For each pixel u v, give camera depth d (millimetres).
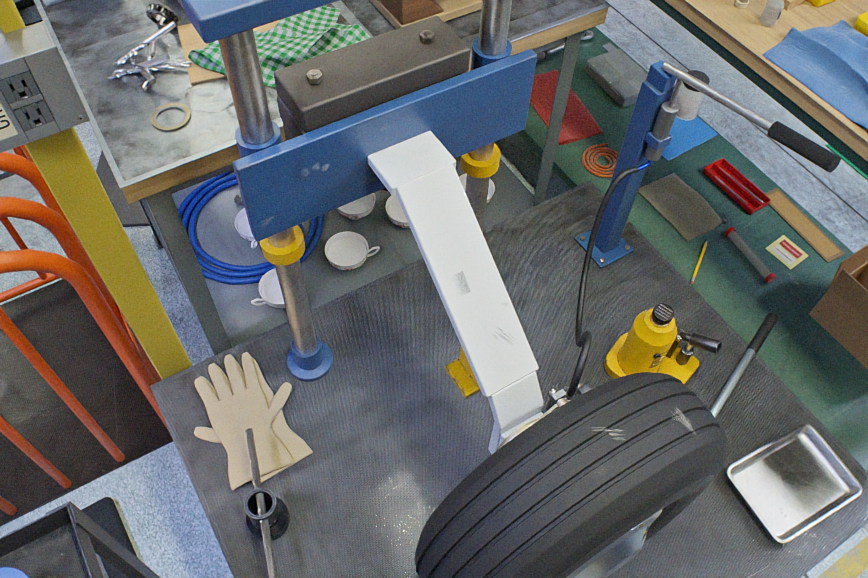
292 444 1231
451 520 826
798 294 1734
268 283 1694
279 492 1189
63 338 1847
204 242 1794
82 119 814
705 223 1842
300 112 862
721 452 876
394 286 1431
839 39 1209
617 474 770
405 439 1249
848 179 2269
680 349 1343
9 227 1700
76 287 1200
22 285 1858
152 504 1617
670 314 1190
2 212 1162
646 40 2641
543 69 2183
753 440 1266
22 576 761
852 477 1204
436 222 926
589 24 1412
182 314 1907
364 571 1121
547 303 1419
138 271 1114
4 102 750
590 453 780
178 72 1250
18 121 775
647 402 830
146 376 1477
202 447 1229
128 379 1787
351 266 1705
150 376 1493
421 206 920
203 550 1564
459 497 822
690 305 1427
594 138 2018
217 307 1686
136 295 1150
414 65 909
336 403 1284
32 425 1708
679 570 1135
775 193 1917
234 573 1113
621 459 776
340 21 1344
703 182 1936
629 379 865
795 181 2255
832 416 1550
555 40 1393
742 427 1279
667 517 1002
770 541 1164
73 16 1336
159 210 1208
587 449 782
